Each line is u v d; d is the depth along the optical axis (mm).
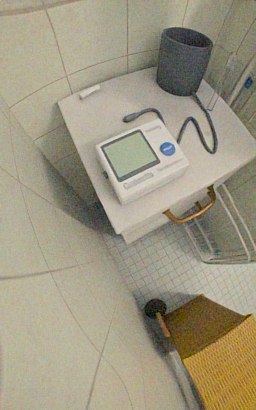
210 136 352
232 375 421
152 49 363
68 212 537
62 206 498
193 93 365
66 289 253
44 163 502
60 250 320
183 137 350
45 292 188
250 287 1029
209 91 390
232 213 823
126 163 282
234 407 405
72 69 328
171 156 287
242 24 317
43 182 413
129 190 271
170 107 370
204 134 353
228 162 337
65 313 202
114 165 281
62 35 233
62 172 689
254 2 294
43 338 119
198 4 276
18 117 360
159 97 378
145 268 1083
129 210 311
